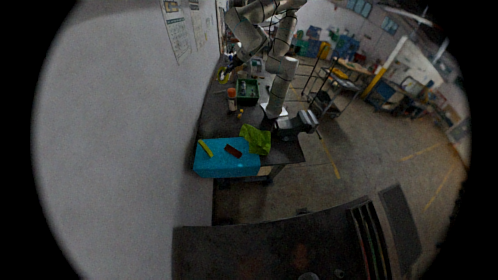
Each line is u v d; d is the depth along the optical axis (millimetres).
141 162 326
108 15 135
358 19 3557
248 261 381
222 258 381
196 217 725
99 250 115
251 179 1308
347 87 1470
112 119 221
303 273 348
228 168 635
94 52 139
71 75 100
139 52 287
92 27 110
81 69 119
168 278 293
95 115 171
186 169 673
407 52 1586
